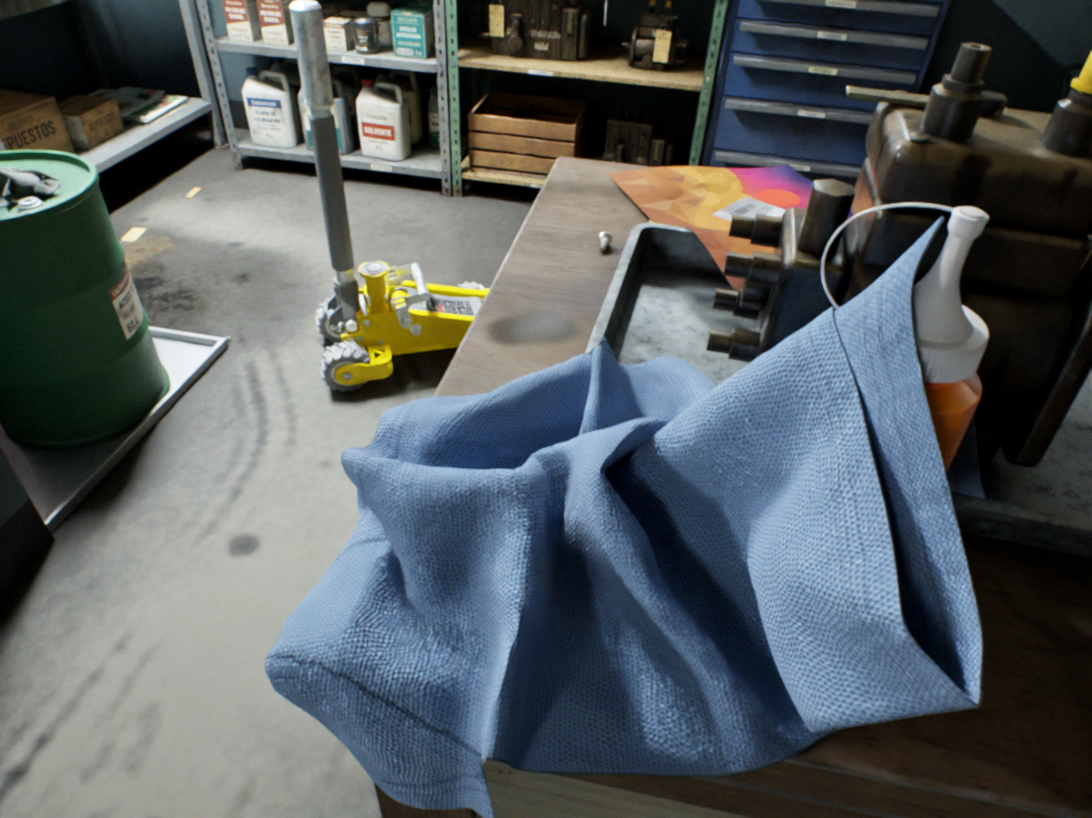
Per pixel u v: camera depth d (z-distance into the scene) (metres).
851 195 0.377
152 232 2.622
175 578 1.482
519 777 0.394
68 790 1.159
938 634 0.218
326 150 1.672
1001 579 0.366
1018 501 0.408
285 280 2.406
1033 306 0.377
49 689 1.287
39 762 1.190
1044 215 0.341
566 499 0.361
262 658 1.355
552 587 0.340
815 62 2.434
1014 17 2.612
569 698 0.304
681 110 3.035
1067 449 0.445
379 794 0.430
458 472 0.329
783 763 0.295
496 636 0.307
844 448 0.247
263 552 1.544
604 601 0.331
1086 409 0.477
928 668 0.206
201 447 1.780
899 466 0.232
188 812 1.144
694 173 0.751
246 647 1.371
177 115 2.993
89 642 1.362
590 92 3.060
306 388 1.975
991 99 0.368
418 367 2.072
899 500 0.232
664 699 0.304
